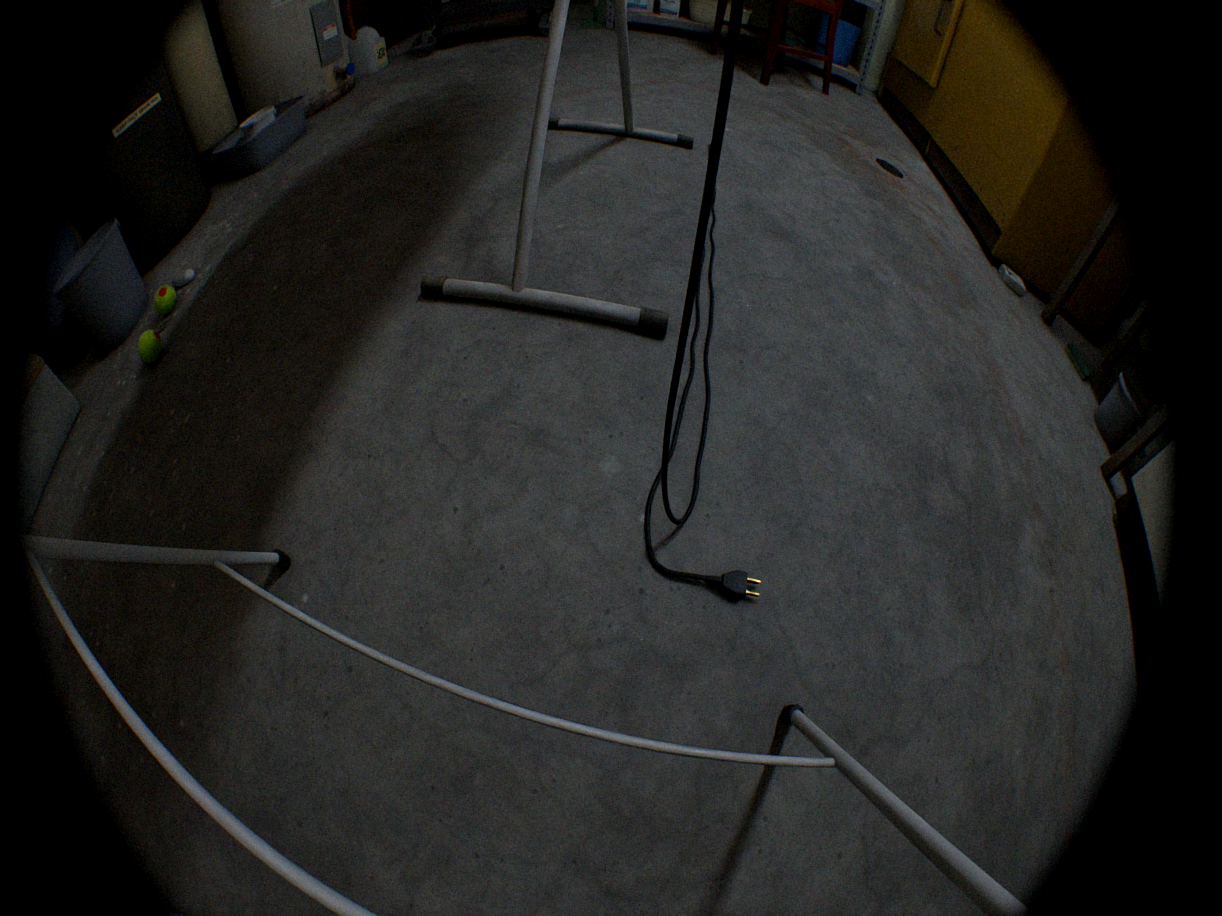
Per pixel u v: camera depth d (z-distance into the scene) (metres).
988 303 0.776
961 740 0.365
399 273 0.683
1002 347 0.701
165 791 0.288
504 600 0.454
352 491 0.501
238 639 0.403
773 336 0.635
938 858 0.127
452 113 1.044
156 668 0.362
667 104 1.085
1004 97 0.637
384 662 0.302
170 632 0.389
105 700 0.315
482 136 0.943
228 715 0.359
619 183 0.820
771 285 0.691
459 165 0.865
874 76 1.648
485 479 0.515
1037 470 0.552
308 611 0.431
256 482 0.500
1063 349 0.757
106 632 0.363
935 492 0.524
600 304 0.612
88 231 0.650
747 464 0.534
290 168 0.968
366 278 0.681
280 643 0.410
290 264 0.719
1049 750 0.328
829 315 0.669
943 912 0.259
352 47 1.298
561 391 0.573
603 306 0.611
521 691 0.413
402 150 0.932
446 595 0.453
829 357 0.624
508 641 0.435
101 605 0.380
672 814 0.359
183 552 0.280
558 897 0.316
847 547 0.487
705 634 0.443
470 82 1.202
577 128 0.945
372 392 0.568
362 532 0.479
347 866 0.306
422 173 0.856
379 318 0.633
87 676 0.321
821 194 0.883
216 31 0.804
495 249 0.707
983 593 0.452
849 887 0.302
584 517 0.498
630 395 0.573
